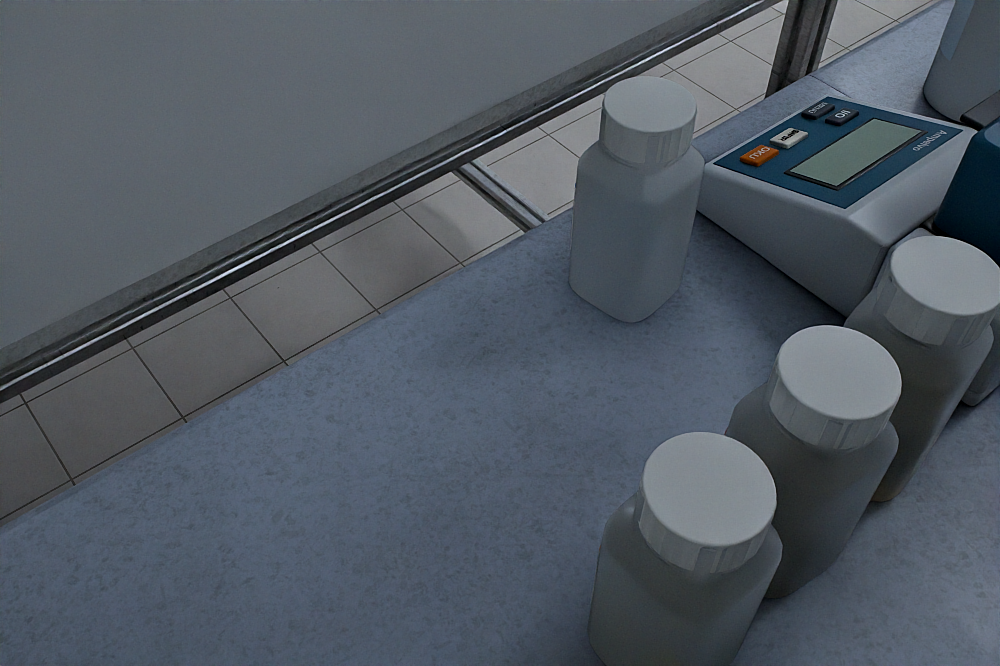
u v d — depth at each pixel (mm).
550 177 2079
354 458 552
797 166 630
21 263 553
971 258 453
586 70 792
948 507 531
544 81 765
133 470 547
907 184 594
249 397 581
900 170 605
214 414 573
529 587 501
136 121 546
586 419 570
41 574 506
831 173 615
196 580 503
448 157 766
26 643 481
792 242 619
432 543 517
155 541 518
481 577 504
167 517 528
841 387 403
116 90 527
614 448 557
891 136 639
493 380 589
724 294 636
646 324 619
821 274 613
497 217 1996
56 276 574
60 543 517
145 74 532
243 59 567
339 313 1823
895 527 523
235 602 495
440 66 674
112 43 509
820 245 601
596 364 597
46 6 476
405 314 624
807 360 413
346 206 728
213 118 578
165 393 1700
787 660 475
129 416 1668
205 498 535
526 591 499
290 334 1789
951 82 737
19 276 557
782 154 649
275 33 570
